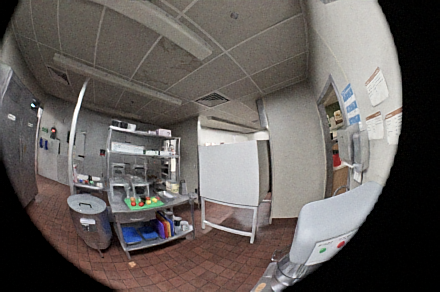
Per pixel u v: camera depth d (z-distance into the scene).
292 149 1.436
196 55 1.100
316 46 0.686
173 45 1.085
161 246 0.768
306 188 0.985
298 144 1.385
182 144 3.416
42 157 0.942
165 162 6.550
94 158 2.424
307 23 0.634
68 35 0.619
